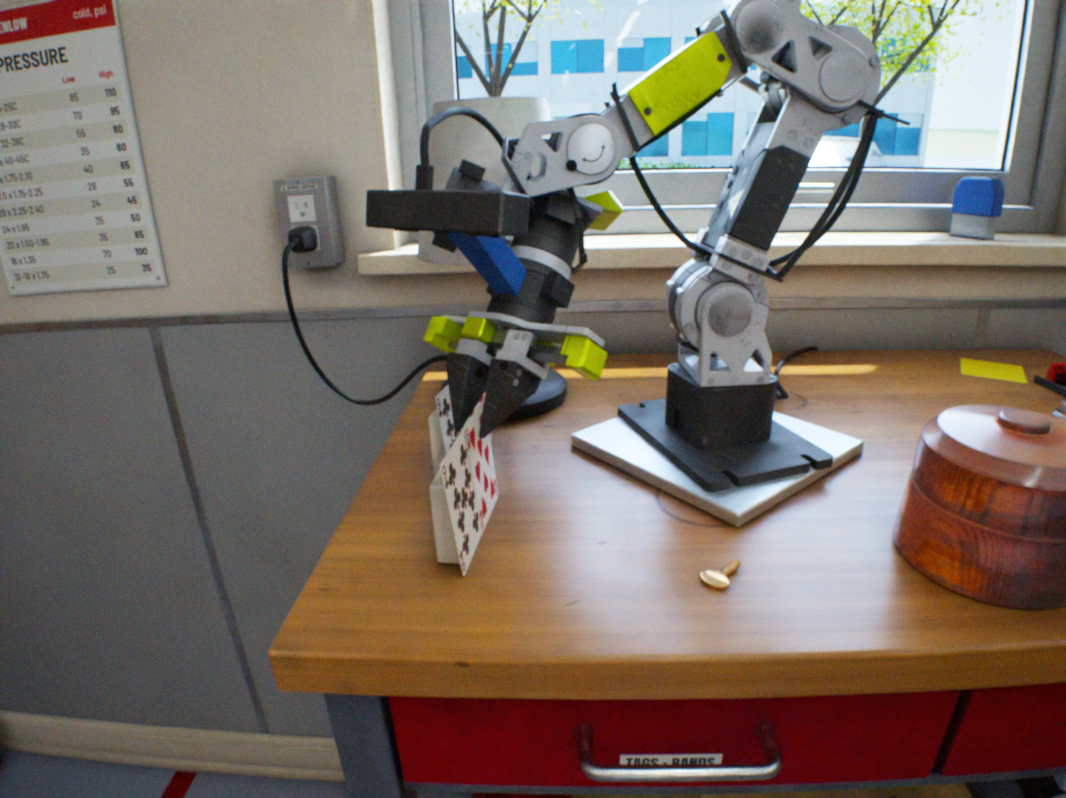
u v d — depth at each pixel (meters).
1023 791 0.952
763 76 0.492
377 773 0.442
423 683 0.378
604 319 0.894
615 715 0.411
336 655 0.375
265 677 1.187
